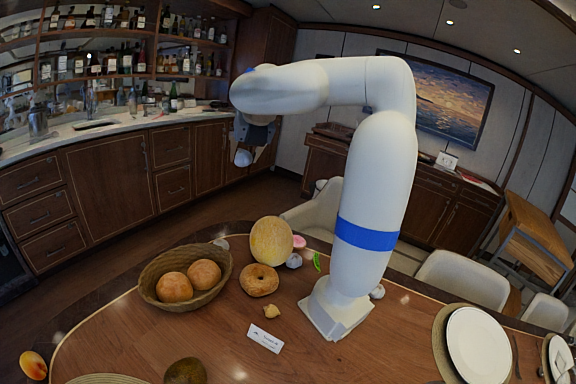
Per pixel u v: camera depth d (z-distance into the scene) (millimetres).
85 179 1013
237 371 326
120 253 1322
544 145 1143
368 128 206
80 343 260
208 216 1957
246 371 329
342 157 1926
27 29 443
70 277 986
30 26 454
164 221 1763
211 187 2123
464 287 628
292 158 2928
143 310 392
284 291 529
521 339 315
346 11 1601
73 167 920
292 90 276
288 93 281
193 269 476
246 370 331
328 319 405
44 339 210
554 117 959
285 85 276
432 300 530
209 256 546
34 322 575
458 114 1663
